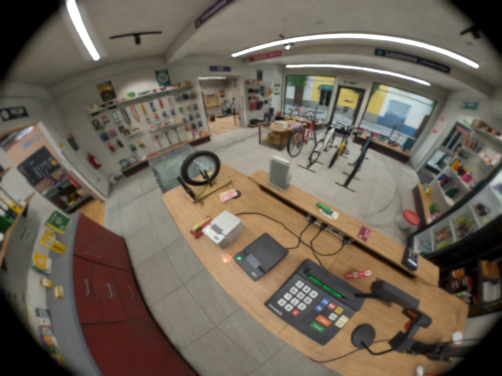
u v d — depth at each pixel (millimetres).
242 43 1865
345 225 523
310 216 668
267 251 467
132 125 2272
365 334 217
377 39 844
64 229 507
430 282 225
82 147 1568
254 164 2797
